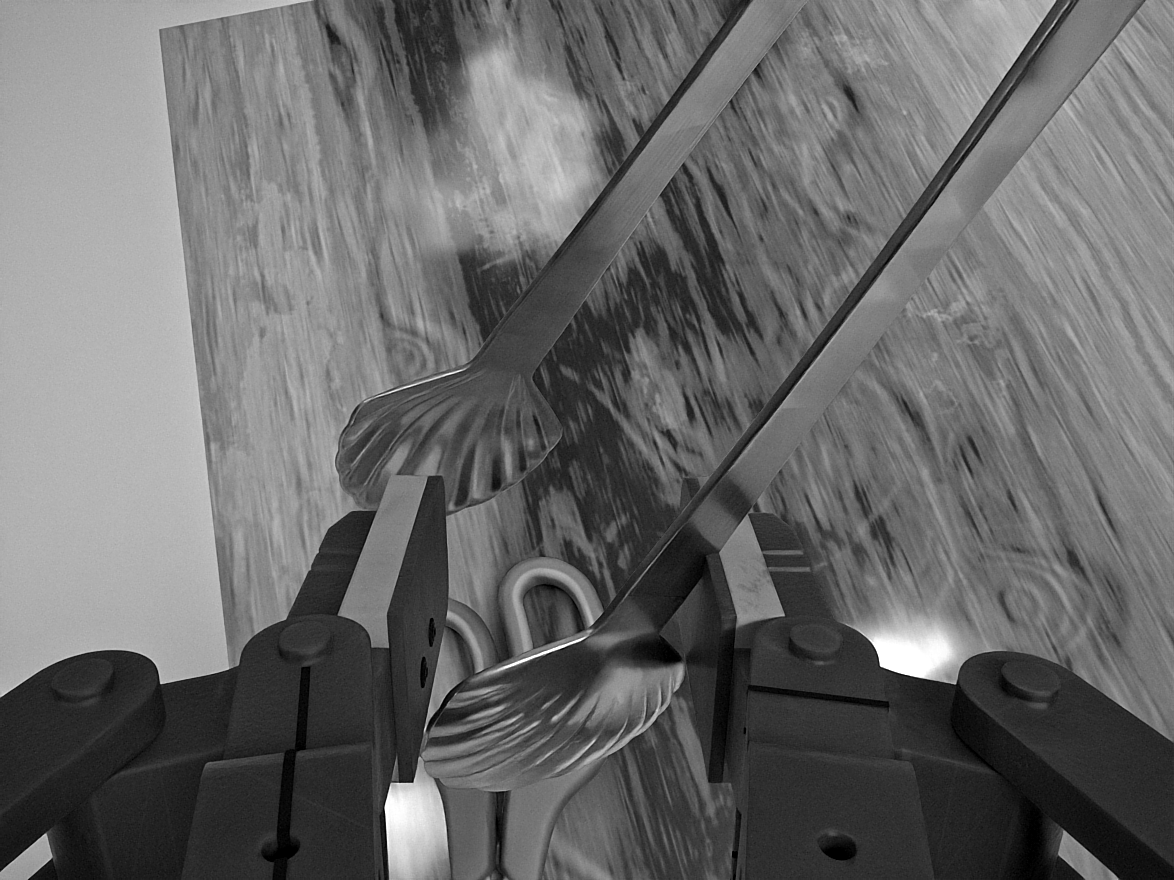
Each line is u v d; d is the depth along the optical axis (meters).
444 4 0.448
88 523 0.339
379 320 0.373
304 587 0.114
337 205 0.398
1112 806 0.077
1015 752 0.084
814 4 0.446
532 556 0.332
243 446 0.351
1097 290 0.378
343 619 0.099
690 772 0.301
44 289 0.382
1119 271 0.381
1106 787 0.079
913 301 0.376
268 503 0.341
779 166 0.405
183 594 0.328
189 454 0.351
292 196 0.400
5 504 0.343
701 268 0.383
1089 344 0.367
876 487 0.342
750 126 0.415
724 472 0.104
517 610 0.312
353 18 0.444
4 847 0.075
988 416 0.354
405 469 0.160
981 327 0.371
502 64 0.431
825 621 0.100
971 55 0.432
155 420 0.357
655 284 0.380
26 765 0.079
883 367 0.363
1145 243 0.387
